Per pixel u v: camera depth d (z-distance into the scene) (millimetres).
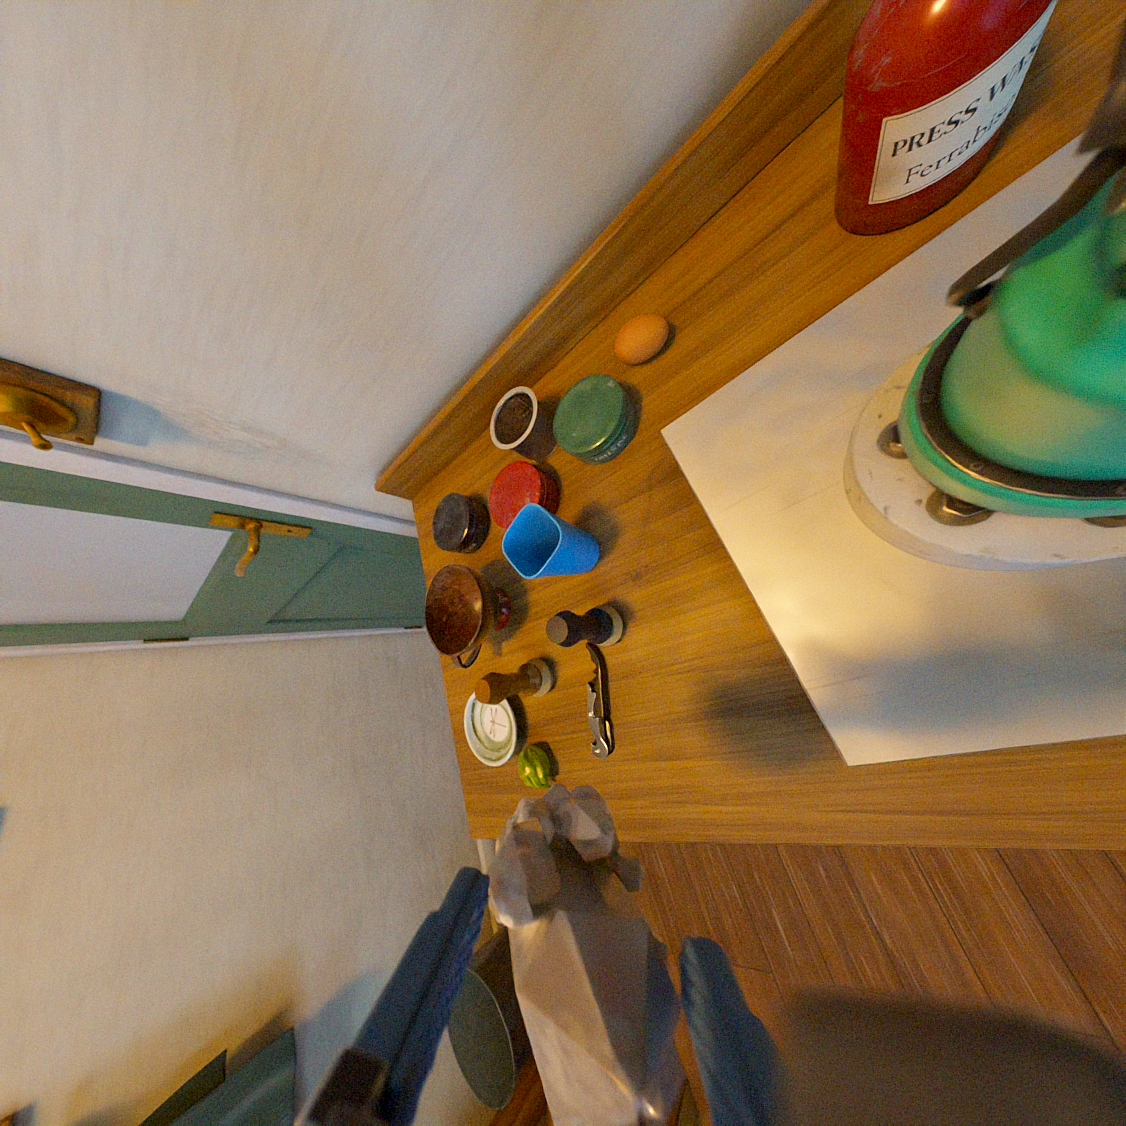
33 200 248
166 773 910
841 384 257
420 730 1477
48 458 407
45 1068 653
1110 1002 611
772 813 271
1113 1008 609
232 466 506
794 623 260
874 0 192
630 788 341
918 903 758
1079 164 200
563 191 325
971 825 211
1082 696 182
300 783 1107
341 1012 967
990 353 117
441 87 252
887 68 191
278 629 1171
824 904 849
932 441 156
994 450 138
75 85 214
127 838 825
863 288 255
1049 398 106
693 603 323
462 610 478
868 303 252
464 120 269
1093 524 159
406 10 221
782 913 896
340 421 487
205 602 860
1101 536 158
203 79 223
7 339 312
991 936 695
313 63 229
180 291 314
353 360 414
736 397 301
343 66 233
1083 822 188
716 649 307
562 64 258
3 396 325
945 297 228
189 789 928
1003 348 110
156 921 808
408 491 619
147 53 211
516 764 431
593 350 424
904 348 238
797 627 258
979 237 222
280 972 915
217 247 295
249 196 274
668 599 337
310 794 1114
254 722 1084
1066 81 218
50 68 207
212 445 466
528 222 339
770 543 274
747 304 320
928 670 216
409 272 349
